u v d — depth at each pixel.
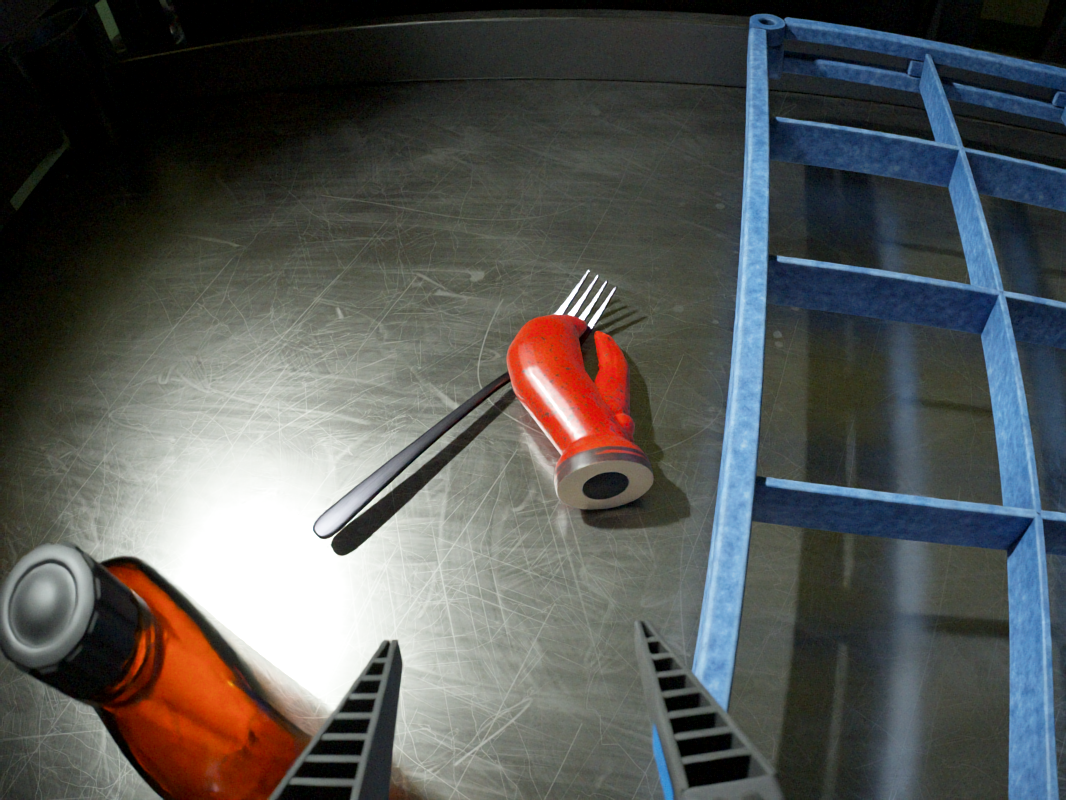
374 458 0.409
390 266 0.496
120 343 0.488
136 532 0.396
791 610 0.333
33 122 0.717
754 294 0.322
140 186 0.604
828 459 0.377
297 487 0.403
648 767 0.300
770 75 0.493
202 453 0.424
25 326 0.517
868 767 0.284
